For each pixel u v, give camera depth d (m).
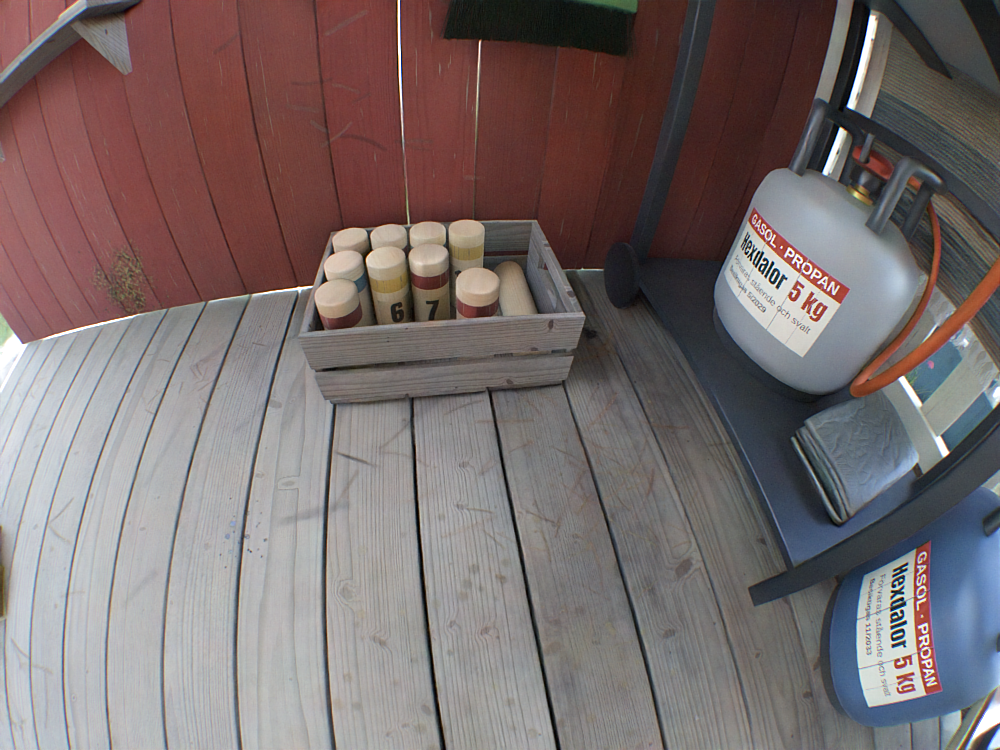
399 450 0.509
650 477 0.498
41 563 0.274
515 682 0.325
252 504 0.434
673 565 0.414
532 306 0.608
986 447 0.105
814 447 0.376
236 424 0.511
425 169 0.585
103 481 0.405
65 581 0.278
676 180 0.651
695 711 0.287
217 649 0.301
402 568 0.405
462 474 0.491
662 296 0.611
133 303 0.626
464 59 0.453
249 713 0.260
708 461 0.516
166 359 0.586
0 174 0.246
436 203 0.637
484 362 0.522
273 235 0.615
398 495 0.466
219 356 0.599
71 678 0.183
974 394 0.278
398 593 0.385
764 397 0.474
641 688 0.315
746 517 0.454
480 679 0.326
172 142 0.425
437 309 0.568
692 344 0.536
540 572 0.411
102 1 0.139
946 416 0.343
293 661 0.314
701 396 0.600
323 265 0.533
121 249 0.526
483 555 0.422
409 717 0.292
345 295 0.452
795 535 0.335
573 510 0.465
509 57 0.459
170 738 0.200
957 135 0.198
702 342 0.541
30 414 0.445
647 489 0.486
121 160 0.403
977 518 0.149
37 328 0.555
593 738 0.279
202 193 0.513
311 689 0.297
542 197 0.658
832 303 0.341
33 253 0.421
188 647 0.292
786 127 0.550
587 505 0.469
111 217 0.469
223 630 0.319
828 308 0.348
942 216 0.295
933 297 0.360
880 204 0.255
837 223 0.304
